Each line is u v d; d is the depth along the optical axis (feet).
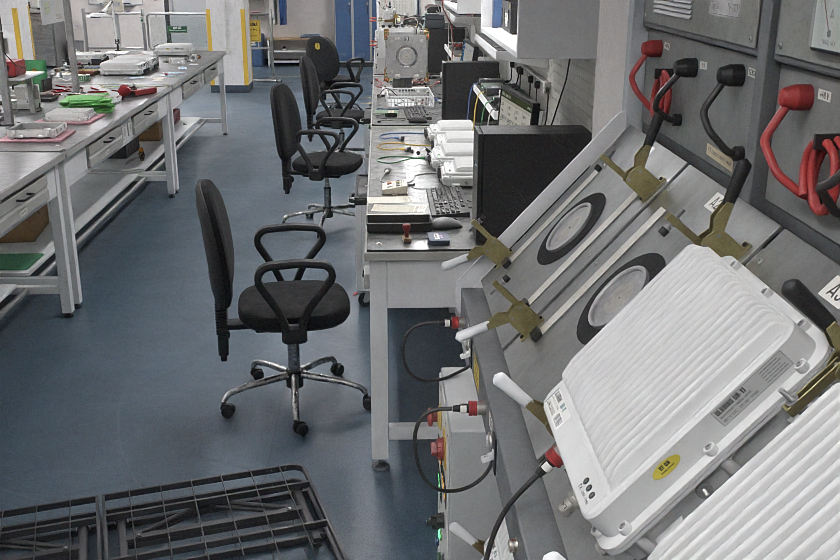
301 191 25.334
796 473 2.449
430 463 11.785
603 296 4.882
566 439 3.579
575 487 3.306
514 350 5.357
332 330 15.952
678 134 5.573
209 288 17.944
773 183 4.234
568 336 4.917
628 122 6.385
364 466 11.712
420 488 11.233
